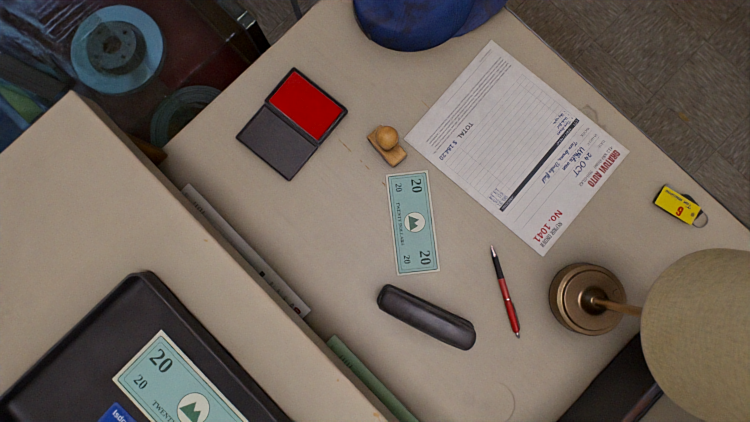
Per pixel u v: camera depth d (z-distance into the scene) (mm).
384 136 559
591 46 1569
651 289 356
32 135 428
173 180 631
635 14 1581
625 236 619
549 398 596
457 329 549
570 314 576
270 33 1579
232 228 616
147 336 403
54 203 421
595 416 536
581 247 618
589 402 566
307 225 623
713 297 299
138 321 405
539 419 593
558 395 596
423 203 624
